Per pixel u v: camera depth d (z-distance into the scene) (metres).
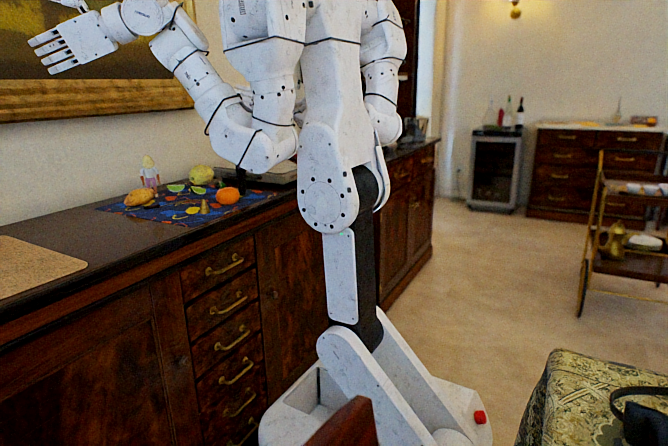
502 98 4.449
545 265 3.115
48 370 0.825
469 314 2.482
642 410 0.634
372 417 0.577
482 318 2.438
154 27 0.842
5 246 0.959
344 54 0.965
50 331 0.790
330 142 0.943
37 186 1.192
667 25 3.677
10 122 1.061
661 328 2.309
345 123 0.977
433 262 3.202
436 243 3.576
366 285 1.126
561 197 4.013
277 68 0.789
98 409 0.939
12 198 1.142
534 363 2.044
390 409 1.082
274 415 1.243
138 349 1.013
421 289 2.790
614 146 3.702
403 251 2.701
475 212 4.394
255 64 0.789
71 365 0.871
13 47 1.080
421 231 3.010
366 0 1.048
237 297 1.307
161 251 0.968
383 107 1.110
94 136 1.318
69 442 0.889
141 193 1.254
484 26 4.341
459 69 4.568
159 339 1.057
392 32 1.092
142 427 1.054
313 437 0.503
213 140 0.886
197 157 1.699
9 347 0.731
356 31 1.008
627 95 3.945
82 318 0.872
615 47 3.888
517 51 4.265
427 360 2.080
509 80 4.371
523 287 2.792
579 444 0.655
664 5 3.650
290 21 0.774
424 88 4.386
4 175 1.118
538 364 2.036
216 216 1.158
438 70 4.498
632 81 3.898
